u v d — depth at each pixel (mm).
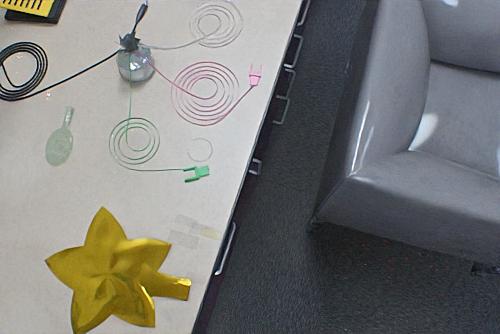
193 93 809
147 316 703
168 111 800
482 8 1109
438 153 1216
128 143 785
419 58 1080
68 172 772
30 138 790
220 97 806
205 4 860
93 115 800
